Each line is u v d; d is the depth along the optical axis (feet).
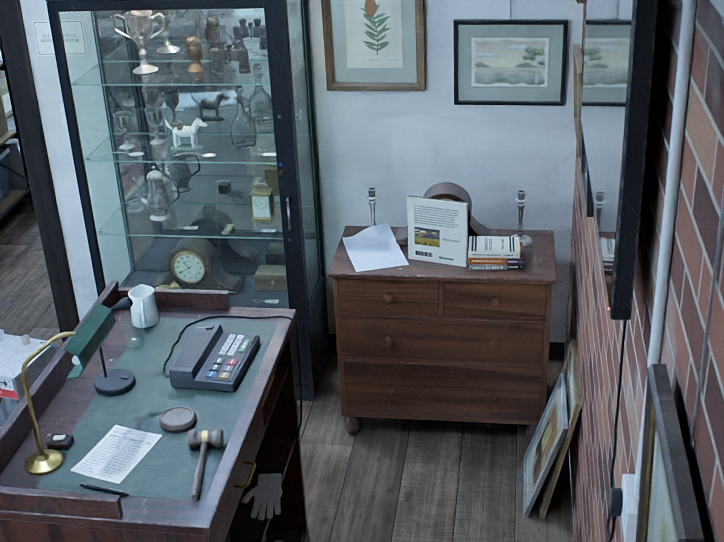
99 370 9.808
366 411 13.864
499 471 13.308
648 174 6.501
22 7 14.234
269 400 10.280
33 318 17.486
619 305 6.236
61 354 9.566
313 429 14.312
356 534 12.346
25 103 14.825
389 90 13.958
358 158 14.576
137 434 8.844
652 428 5.174
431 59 13.762
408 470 13.409
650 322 6.224
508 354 13.134
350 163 14.629
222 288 15.011
